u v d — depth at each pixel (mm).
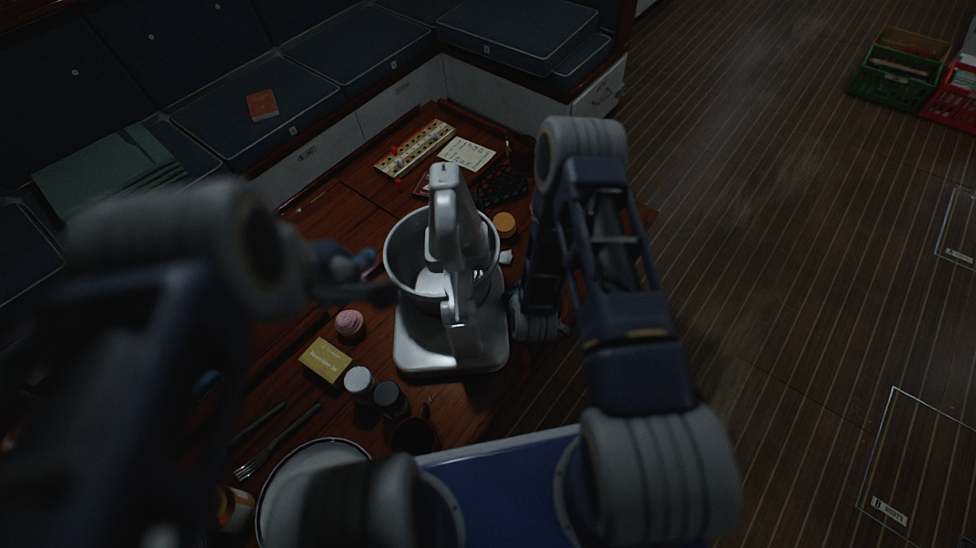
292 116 1928
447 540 453
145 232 192
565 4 2174
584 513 448
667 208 2146
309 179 2119
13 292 1458
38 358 151
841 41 2901
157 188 1680
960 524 1376
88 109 1766
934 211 2074
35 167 1719
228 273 196
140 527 138
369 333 1005
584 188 497
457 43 2156
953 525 1376
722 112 2536
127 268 190
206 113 1964
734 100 2593
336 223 1193
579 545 503
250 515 782
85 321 163
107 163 1646
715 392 1639
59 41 1626
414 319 975
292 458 833
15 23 1436
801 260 1949
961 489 1430
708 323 1797
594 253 475
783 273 1915
